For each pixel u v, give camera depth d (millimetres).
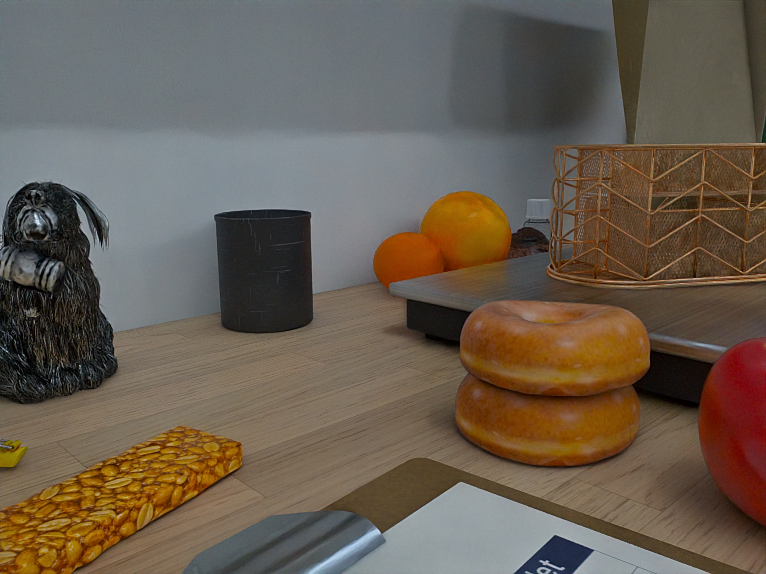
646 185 496
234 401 412
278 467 326
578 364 309
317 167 702
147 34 561
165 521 280
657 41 787
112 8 539
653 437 356
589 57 1027
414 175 802
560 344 311
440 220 718
